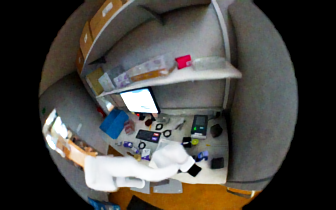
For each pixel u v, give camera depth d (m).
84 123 1.293
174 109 0.864
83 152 1.512
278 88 0.066
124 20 0.244
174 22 0.355
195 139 0.595
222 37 0.322
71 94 1.021
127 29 0.385
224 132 0.565
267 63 0.098
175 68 0.488
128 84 0.550
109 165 0.161
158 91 0.798
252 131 0.224
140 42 0.510
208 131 0.639
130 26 0.359
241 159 0.245
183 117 0.867
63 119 0.606
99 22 0.177
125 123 0.930
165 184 0.797
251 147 0.194
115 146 0.769
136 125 0.980
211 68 0.331
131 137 0.838
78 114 1.166
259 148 0.130
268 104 0.127
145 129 0.886
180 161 0.315
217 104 0.670
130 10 0.175
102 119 2.141
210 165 0.406
